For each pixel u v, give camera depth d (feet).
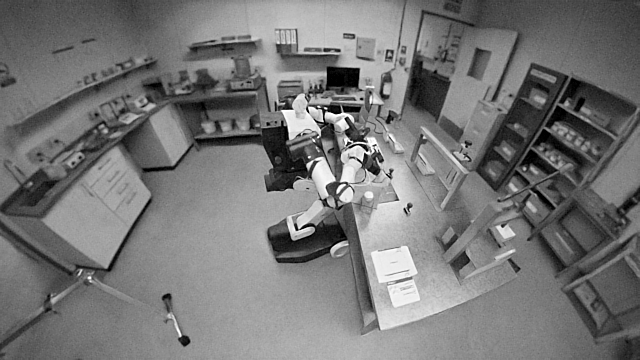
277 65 8.775
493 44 7.738
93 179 3.241
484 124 7.808
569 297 3.992
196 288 3.901
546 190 5.840
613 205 3.719
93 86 4.037
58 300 1.064
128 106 5.158
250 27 7.351
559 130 5.132
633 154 3.249
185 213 5.635
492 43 7.781
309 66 9.158
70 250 2.466
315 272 4.794
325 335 3.616
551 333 3.308
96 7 3.337
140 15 5.364
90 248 2.862
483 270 2.330
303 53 7.962
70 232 2.380
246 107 9.778
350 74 8.999
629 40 2.760
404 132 5.787
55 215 2.058
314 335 3.591
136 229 4.713
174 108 7.023
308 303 4.146
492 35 7.666
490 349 3.299
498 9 7.437
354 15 7.971
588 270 4.336
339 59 9.229
